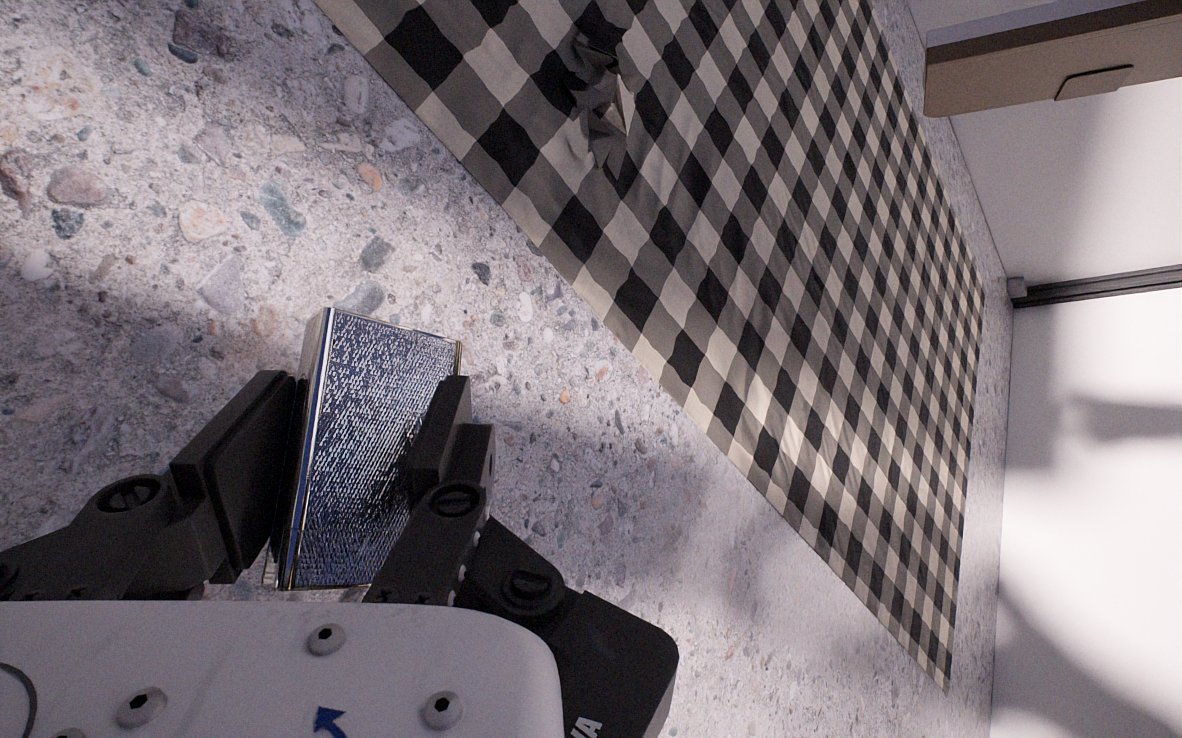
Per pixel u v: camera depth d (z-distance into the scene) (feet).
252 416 0.421
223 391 0.688
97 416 0.607
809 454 1.674
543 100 1.086
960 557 2.542
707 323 1.385
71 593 0.285
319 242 0.781
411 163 0.888
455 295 0.918
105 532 0.323
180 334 0.664
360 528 0.459
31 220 0.587
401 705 0.221
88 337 0.608
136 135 0.654
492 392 0.949
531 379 1.007
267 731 0.207
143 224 0.650
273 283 0.737
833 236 1.939
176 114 0.682
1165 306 3.274
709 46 1.513
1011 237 3.552
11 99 0.585
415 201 0.886
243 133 0.730
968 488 2.735
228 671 0.228
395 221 0.860
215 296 0.691
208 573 0.383
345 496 0.456
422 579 0.306
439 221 0.911
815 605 1.619
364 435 0.477
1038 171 3.187
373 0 0.867
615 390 1.149
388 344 0.509
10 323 0.569
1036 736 2.499
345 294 0.799
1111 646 2.533
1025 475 3.168
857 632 1.783
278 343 0.734
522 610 0.314
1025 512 3.056
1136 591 2.596
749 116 1.623
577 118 1.115
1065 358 3.432
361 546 0.456
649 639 0.311
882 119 2.392
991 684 2.685
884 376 2.132
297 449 0.447
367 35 0.855
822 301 1.832
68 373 0.595
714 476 1.349
